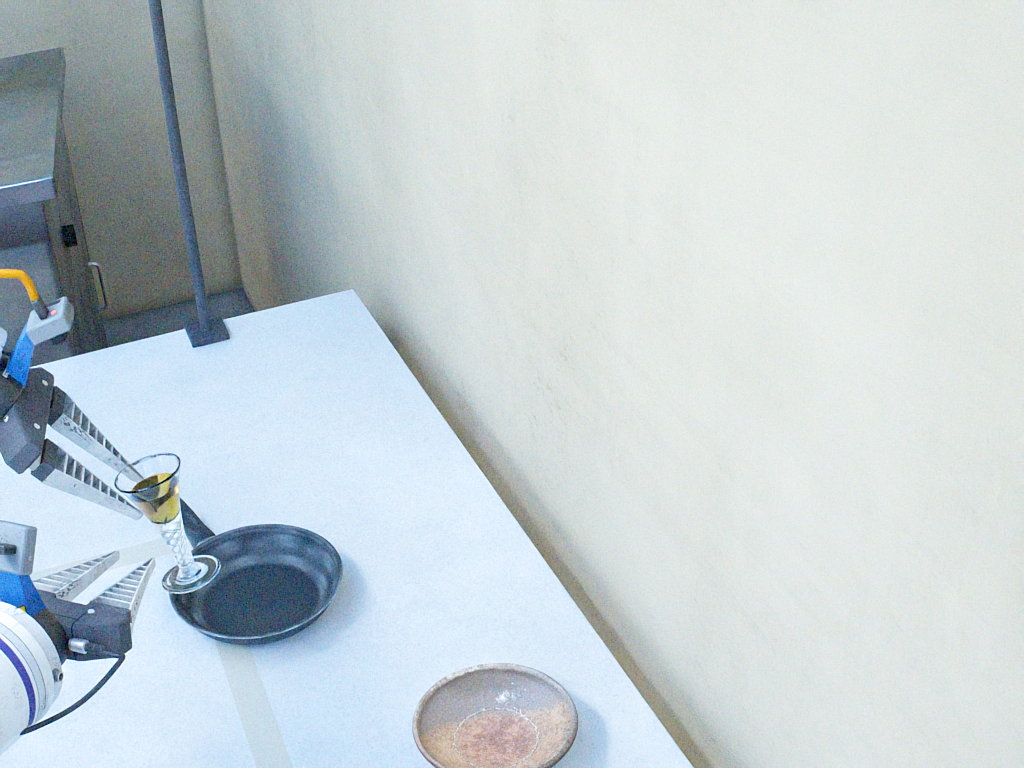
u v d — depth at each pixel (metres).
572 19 1.279
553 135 1.398
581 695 1.429
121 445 1.864
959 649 0.924
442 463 1.798
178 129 1.922
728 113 1.050
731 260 1.109
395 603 1.566
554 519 1.704
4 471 1.820
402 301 2.146
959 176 0.802
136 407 1.946
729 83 1.036
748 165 1.043
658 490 1.371
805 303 1.016
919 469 0.924
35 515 1.732
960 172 0.800
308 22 2.297
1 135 2.420
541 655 1.484
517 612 1.545
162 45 1.848
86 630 1.001
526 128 1.464
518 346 1.670
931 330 0.872
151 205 3.573
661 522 1.384
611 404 1.433
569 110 1.342
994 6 0.728
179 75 3.425
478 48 1.541
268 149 2.927
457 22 1.585
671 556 1.380
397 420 1.889
